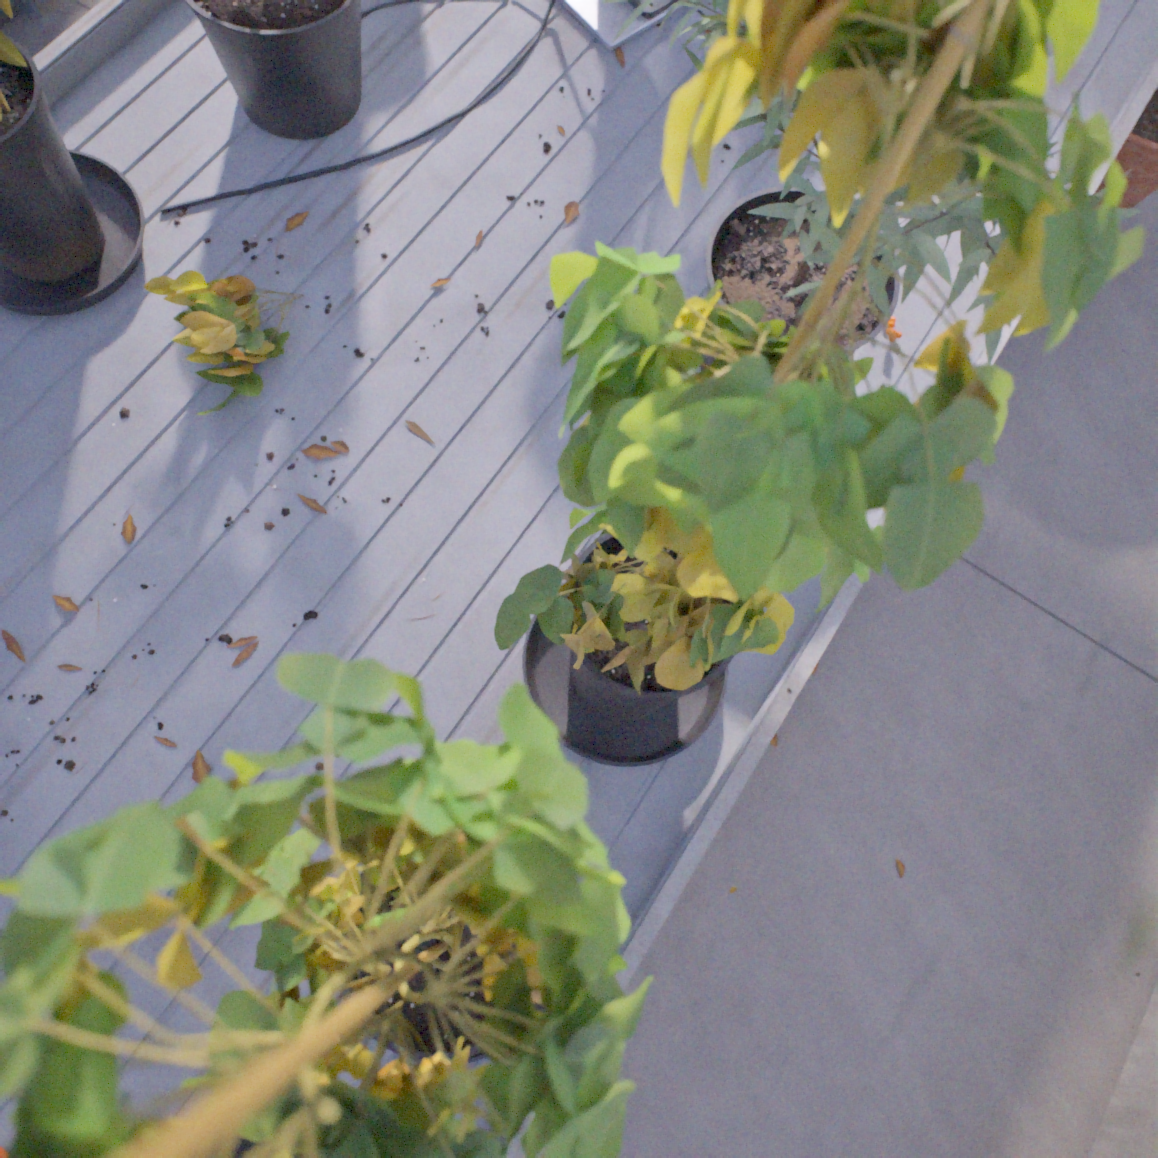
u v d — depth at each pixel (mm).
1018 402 2142
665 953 1707
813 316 428
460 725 1044
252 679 1031
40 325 1132
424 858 353
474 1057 915
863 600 1955
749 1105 1647
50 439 1087
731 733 1071
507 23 1344
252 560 1070
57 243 1087
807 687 1886
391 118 1276
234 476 1098
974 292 1291
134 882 244
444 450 1140
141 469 1088
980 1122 1679
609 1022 387
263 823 345
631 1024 403
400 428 1139
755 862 1772
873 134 401
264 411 1130
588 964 385
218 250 1184
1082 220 345
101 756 990
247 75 1139
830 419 388
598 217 1261
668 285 479
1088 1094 1713
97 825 271
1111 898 1825
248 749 1008
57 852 251
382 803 319
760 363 383
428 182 1249
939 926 1774
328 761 314
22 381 1105
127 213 1182
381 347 1168
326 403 1138
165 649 1030
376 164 1248
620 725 1056
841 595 1087
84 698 1009
